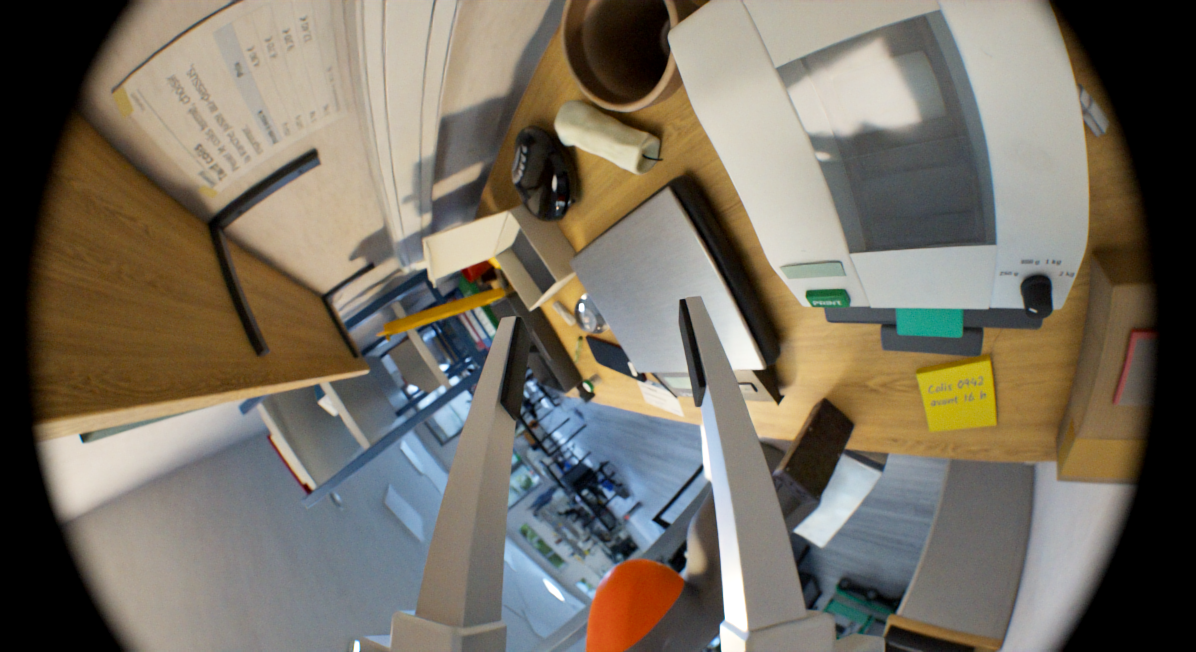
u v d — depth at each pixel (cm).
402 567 213.8
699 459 267.9
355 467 86.0
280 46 13.4
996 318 10.1
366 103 24.9
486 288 118.0
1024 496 37.5
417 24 19.3
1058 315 7.7
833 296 15.6
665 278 36.4
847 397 29.6
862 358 26.1
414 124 34.1
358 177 42.4
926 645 33.5
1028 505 34.0
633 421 331.9
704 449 74.7
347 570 144.4
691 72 12.5
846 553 168.2
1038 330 9.7
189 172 14.6
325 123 26.7
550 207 45.0
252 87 14.5
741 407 7.3
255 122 18.1
